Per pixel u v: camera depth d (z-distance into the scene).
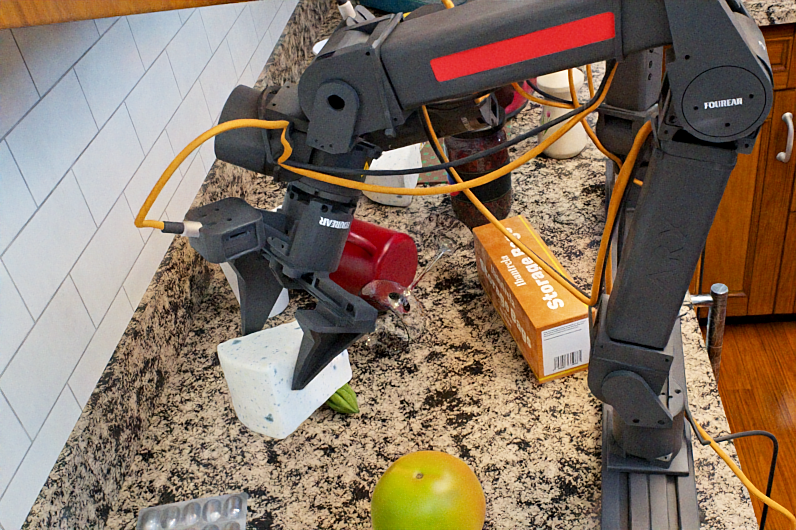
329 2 1.967
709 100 0.512
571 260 1.070
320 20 1.866
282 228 0.651
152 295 0.966
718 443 0.808
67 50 0.840
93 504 0.811
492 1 0.556
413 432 0.874
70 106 0.838
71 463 0.778
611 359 0.674
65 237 0.814
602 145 1.021
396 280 1.016
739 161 1.854
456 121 0.724
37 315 0.761
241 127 0.627
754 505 1.782
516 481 0.805
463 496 0.701
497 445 0.844
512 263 0.947
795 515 1.750
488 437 0.854
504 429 0.860
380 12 1.902
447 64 0.557
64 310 0.805
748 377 2.073
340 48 0.577
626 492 0.738
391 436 0.874
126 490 0.866
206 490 0.851
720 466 0.786
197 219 0.614
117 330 0.903
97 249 0.873
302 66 1.688
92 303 0.856
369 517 0.796
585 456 0.818
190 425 0.928
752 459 1.877
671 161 0.560
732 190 1.900
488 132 1.063
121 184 0.933
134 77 0.981
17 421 0.722
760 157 1.840
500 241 0.984
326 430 0.894
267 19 1.514
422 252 1.130
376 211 1.229
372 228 1.012
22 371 0.733
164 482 0.867
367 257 0.982
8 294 0.721
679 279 0.618
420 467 0.718
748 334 2.192
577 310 0.867
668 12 0.486
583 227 1.124
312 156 0.632
